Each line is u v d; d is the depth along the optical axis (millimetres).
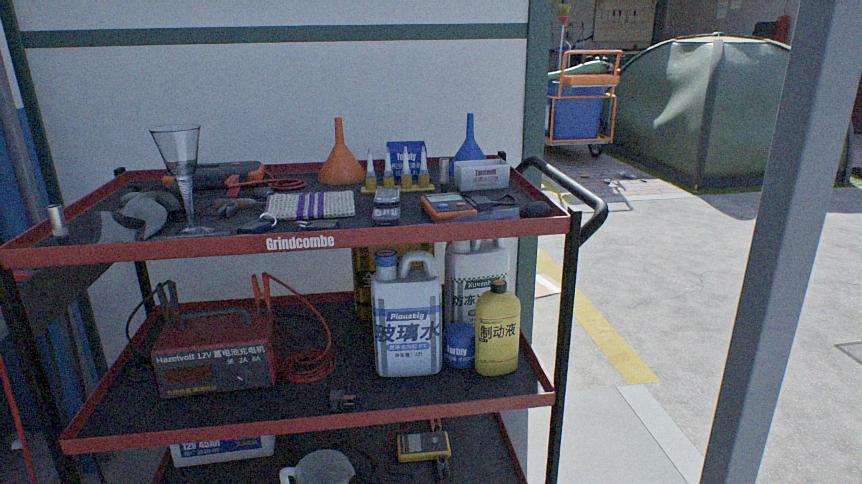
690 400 1766
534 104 1470
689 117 4298
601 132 5698
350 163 1163
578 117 4815
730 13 7684
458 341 1070
